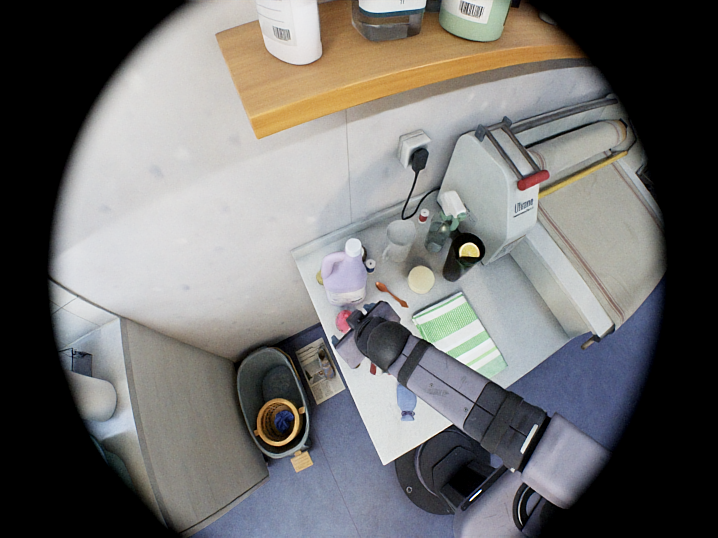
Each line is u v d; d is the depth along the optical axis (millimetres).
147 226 513
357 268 609
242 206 599
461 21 275
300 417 1162
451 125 696
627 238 755
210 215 575
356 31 300
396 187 815
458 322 751
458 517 505
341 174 664
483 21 267
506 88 664
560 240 750
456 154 735
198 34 308
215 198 546
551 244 746
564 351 1488
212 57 342
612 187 840
